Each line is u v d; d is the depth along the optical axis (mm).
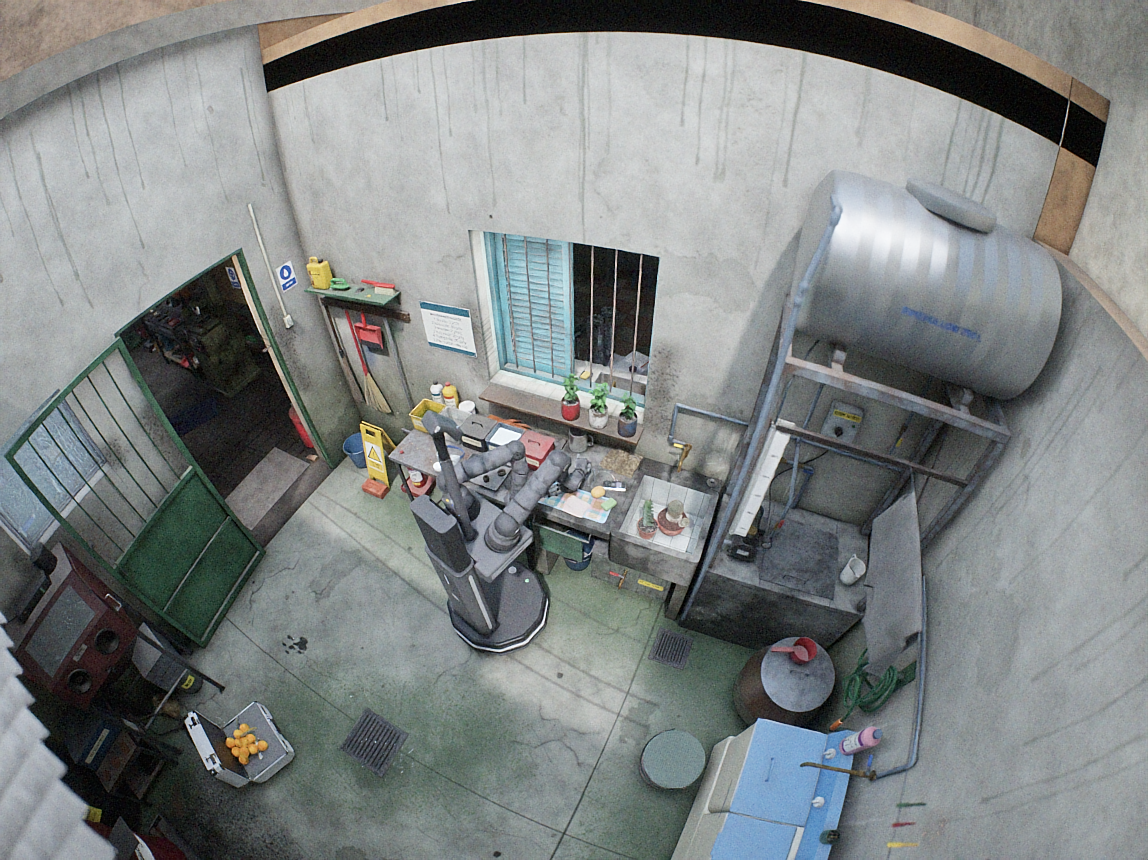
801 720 1915
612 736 2311
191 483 2391
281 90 1972
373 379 3466
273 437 4067
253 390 4625
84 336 1514
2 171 717
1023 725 663
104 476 1786
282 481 3659
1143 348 583
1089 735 422
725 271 1862
